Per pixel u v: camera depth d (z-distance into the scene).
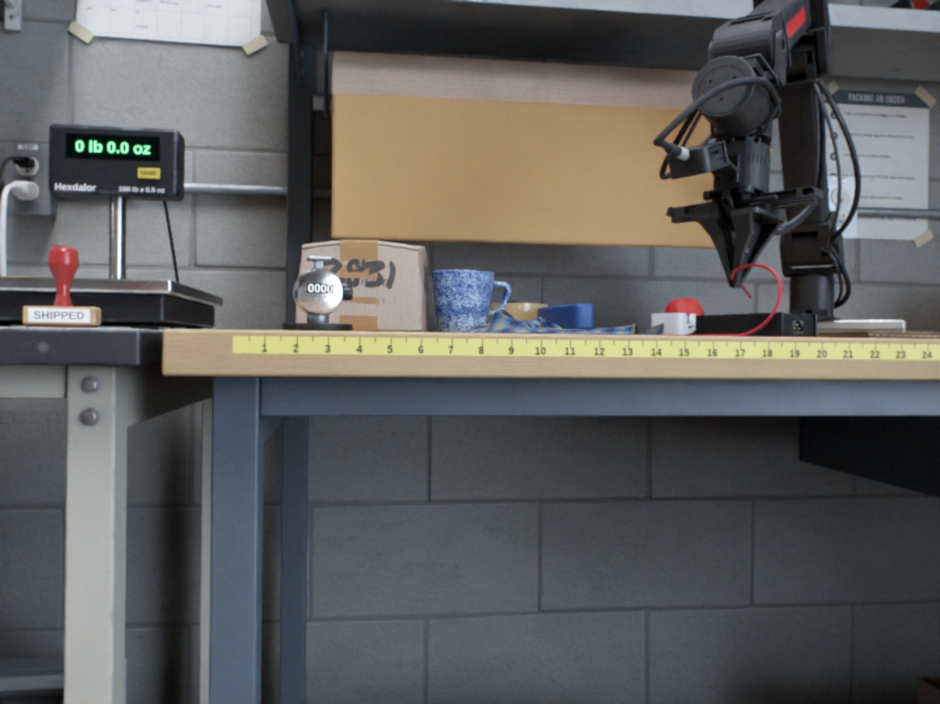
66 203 1.384
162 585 1.407
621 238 1.235
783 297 1.549
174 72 1.406
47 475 1.382
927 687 1.290
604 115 1.231
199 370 0.664
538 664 1.492
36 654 1.382
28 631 1.381
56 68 1.381
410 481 1.461
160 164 1.194
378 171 1.188
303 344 0.674
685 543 1.527
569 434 1.497
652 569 1.519
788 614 1.554
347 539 1.448
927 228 1.587
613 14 1.233
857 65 1.442
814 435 1.334
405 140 1.193
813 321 0.792
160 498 1.406
